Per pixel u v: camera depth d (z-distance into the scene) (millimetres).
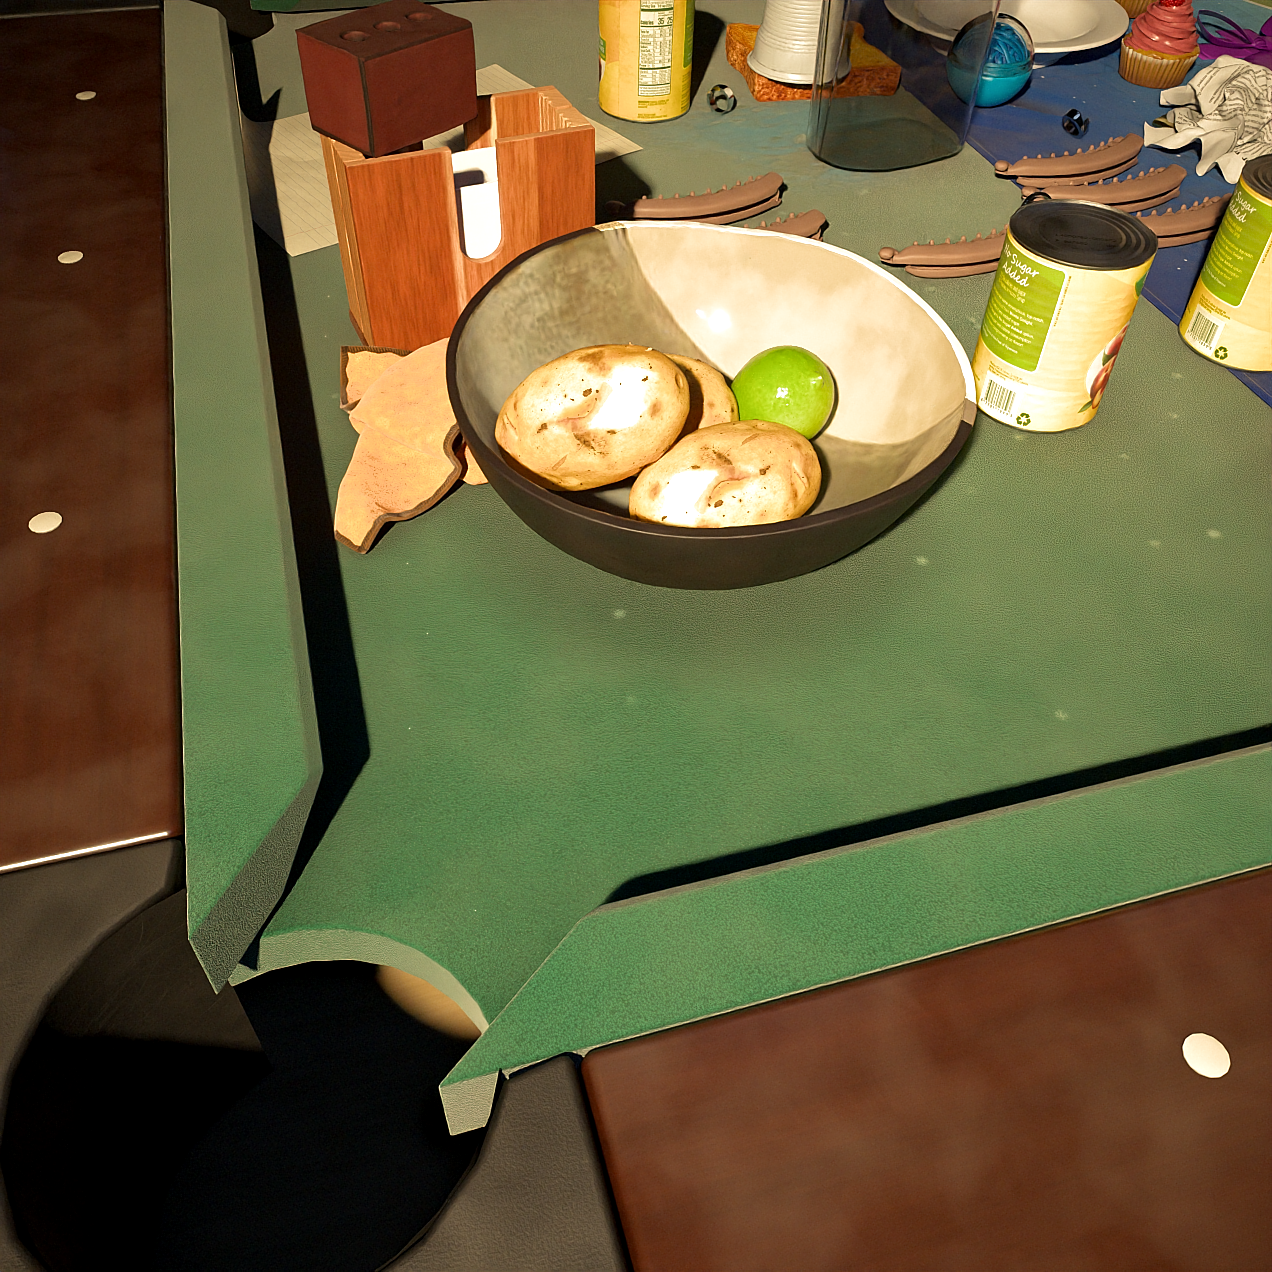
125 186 739
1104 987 367
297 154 874
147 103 830
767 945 376
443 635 528
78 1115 378
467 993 409
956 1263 310
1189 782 426
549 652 522
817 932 379
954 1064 349
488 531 579
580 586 553
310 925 424
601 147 895
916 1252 312
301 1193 547
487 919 427
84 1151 383
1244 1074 349
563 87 981
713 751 485
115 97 836
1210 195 864
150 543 502
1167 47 982
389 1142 563
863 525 475
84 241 687
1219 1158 331
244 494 528
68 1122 372
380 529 578
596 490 586
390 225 618
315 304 726
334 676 509
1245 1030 358
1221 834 411
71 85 850
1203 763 434
